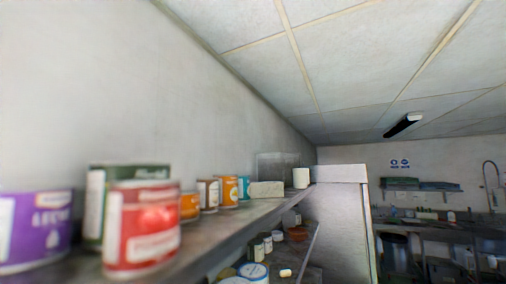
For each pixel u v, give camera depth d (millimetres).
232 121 997
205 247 314
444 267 2954
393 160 3905
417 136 3422
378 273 3245
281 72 1068
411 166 3765
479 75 1158
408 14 683
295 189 1204
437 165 3593
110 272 232
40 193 273
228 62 958
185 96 696
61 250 291
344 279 1602
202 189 583
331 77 1140
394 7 652
